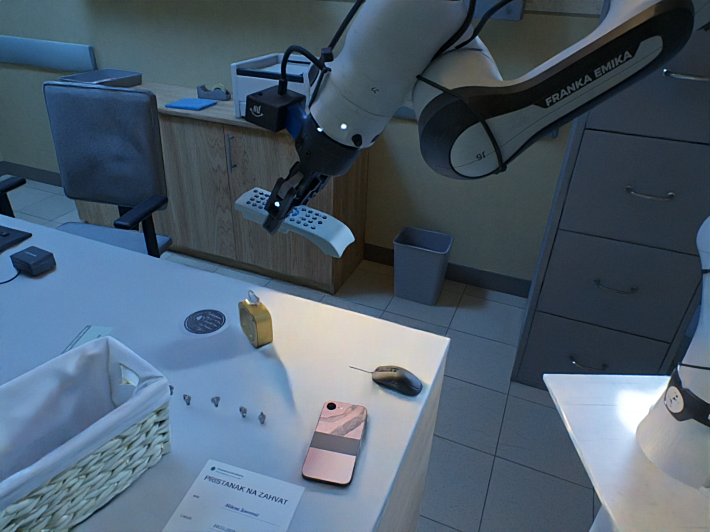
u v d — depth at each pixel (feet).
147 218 5.369
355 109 1.735
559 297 5.585
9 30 9.657
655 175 4.647
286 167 7.029
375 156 7.888
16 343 3.049
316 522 2.134
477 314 7.577
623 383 3.031
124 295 3.514
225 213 7.875
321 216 2.262
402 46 1.576
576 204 5.046
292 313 3.396
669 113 4.380
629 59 1.458
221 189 7.679
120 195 6.142
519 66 6.504
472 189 7.520
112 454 2.085
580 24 6.035
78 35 9.064
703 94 4.223
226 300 3.501
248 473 2.323
